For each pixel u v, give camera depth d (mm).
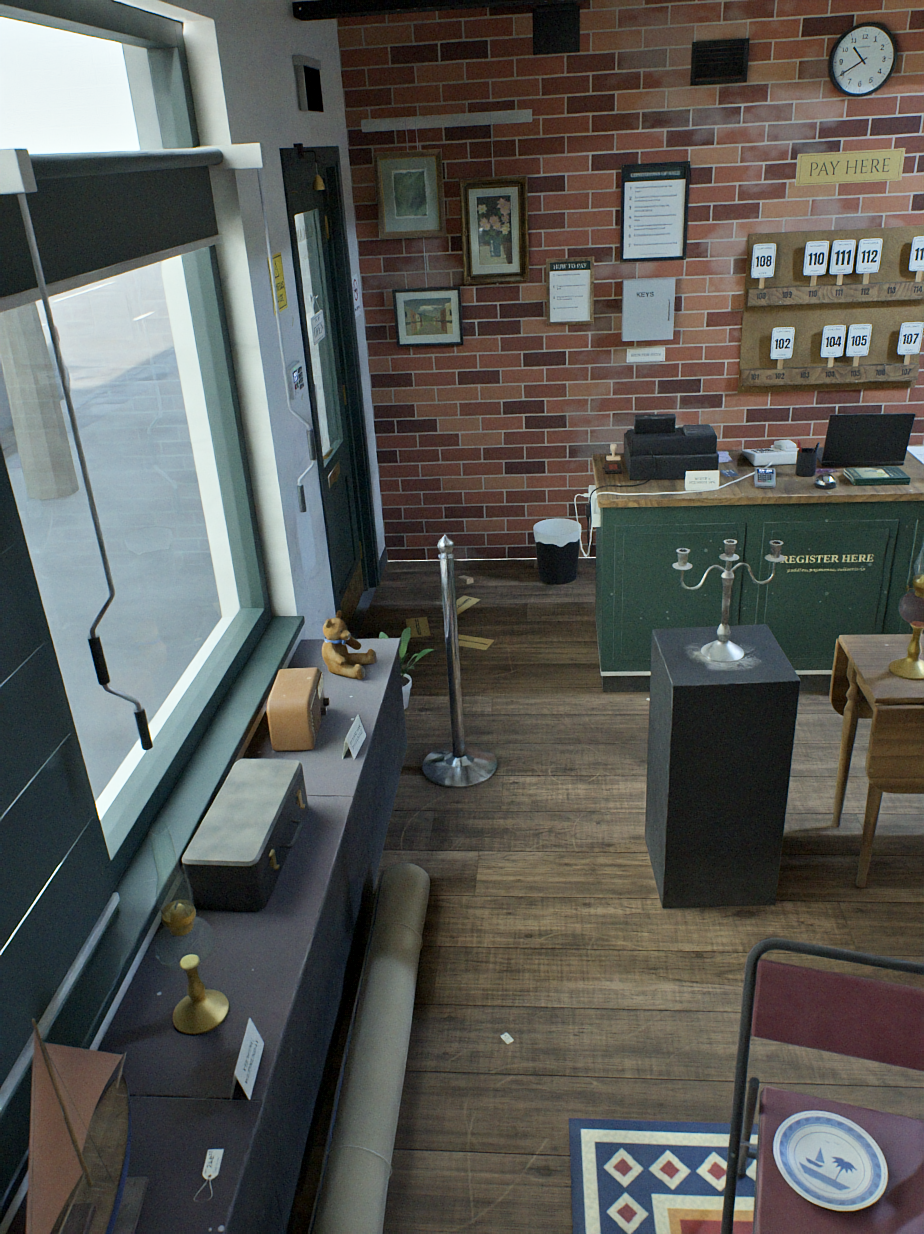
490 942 3047
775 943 1894
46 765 2081
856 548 3945
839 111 4675
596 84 4708
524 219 4954
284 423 3698
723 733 2846
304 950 2372
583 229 4996
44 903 2061
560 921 3112
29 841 2011
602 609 4165
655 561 4039
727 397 5307
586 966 2938
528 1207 2285
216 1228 1768
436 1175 2368
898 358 5135
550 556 5374
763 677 2792
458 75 4738
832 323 5086
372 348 5346
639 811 3595
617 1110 2500
